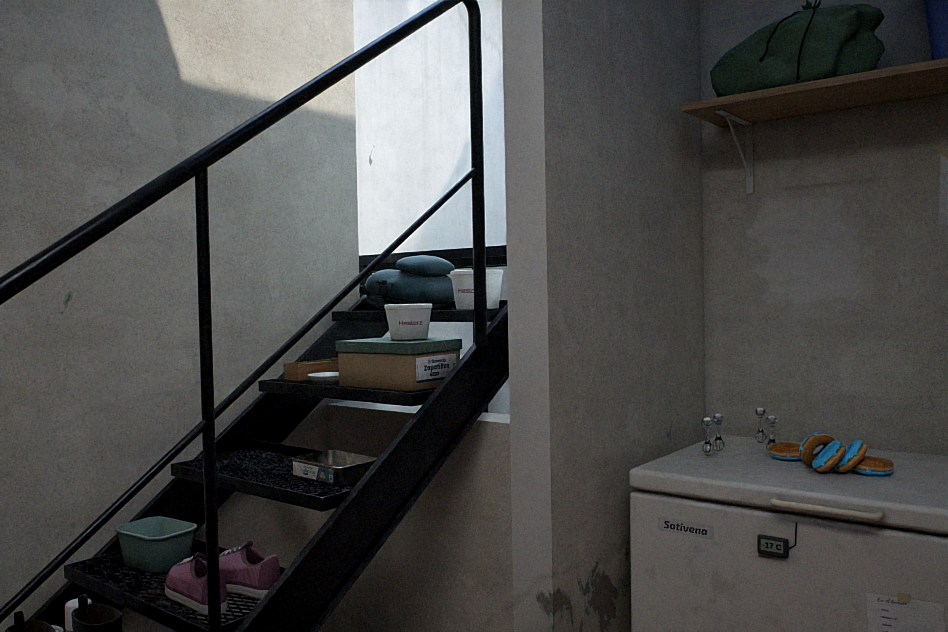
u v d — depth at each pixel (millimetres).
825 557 1769
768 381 2520
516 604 1998
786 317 2478
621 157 2198
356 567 1674
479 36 1936
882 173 2291
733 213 2574
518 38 1937
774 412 2511
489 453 2037
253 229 2226
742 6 2532
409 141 3472
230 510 2166
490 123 3188
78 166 1845
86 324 1860
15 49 1735
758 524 1863
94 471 1874
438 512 2155
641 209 2292
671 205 2449
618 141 2185
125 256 1935
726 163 2583
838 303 2380
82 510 1851
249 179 2215
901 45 2247
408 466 1799
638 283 2277
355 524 1672
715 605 1936
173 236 2035
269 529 2267
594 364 2082
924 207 2226
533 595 1964
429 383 1898
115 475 1914
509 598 2011
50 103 1795
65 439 1822
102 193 1890
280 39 2297
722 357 2613
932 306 2221
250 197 2218
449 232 3343
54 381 1803
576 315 2012
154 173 1993
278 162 2293
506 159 1972
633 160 2254
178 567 1564
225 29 2153
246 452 2121
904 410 2275
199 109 2092
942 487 1797
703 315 2642
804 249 2437
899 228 2268
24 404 1752
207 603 1471
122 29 1926
